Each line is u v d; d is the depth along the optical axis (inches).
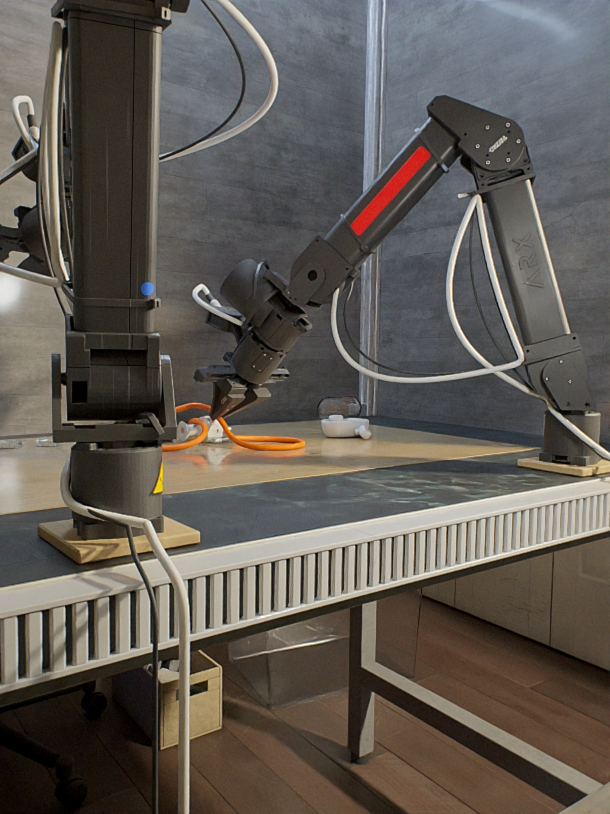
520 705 69.78
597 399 42.63
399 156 32.18
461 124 30.78
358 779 57.35
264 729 64.56
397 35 54.72
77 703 68.94
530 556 28.15
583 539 30.42
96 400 18.52
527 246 31.11
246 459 33.42
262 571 18.27
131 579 16.38
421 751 61.47
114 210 17.18
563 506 26.55
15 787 56.02
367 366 57.30
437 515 23.23
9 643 14.52
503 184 30.91
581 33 42.61
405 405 55.62
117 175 16.92
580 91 42.77
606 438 42.28
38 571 16.53
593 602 77.75
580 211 43.03
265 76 50.50
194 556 18.24
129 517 17.71
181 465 31.44
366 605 58.07
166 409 18.94
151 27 16.07
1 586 15.49
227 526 20.91
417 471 31.07
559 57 43.81
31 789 55.77
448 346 51.81
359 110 55.98
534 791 56.32
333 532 20.84
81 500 18.19
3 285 40.95
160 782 56.66
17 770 58.21
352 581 20.22
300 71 52.29
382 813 53.31
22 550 18.22
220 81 48.37
